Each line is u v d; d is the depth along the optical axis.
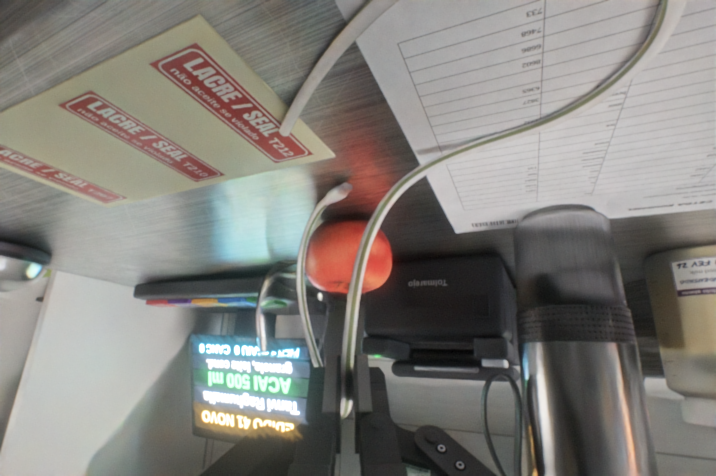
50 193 0.284
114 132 0.199
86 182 0.259
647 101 0.162
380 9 0.119
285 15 0.130
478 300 0.350
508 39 0.135
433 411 0.620
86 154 0.224
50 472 0.556
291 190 0.262
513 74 0.150
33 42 0.146
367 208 0.286
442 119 0.180
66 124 0.195
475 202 0.266
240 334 0.625
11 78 0.166
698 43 0.133
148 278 0.574
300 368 0.567
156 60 0.150
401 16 0.128
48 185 0.270
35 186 0.273
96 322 0.634
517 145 0.197
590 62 0.143
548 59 0.142
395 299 0.391
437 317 0.367
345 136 0.198
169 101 0.174
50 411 0.563
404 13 0.127
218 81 0.160
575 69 0.146
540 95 0.161
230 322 0.869
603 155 0.202
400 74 0.154
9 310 0.869
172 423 0.741
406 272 0.395
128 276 0.567
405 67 0.150
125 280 0.598
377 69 0.152
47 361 0.566
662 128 0.178
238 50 0.145
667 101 0.161
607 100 0.162
